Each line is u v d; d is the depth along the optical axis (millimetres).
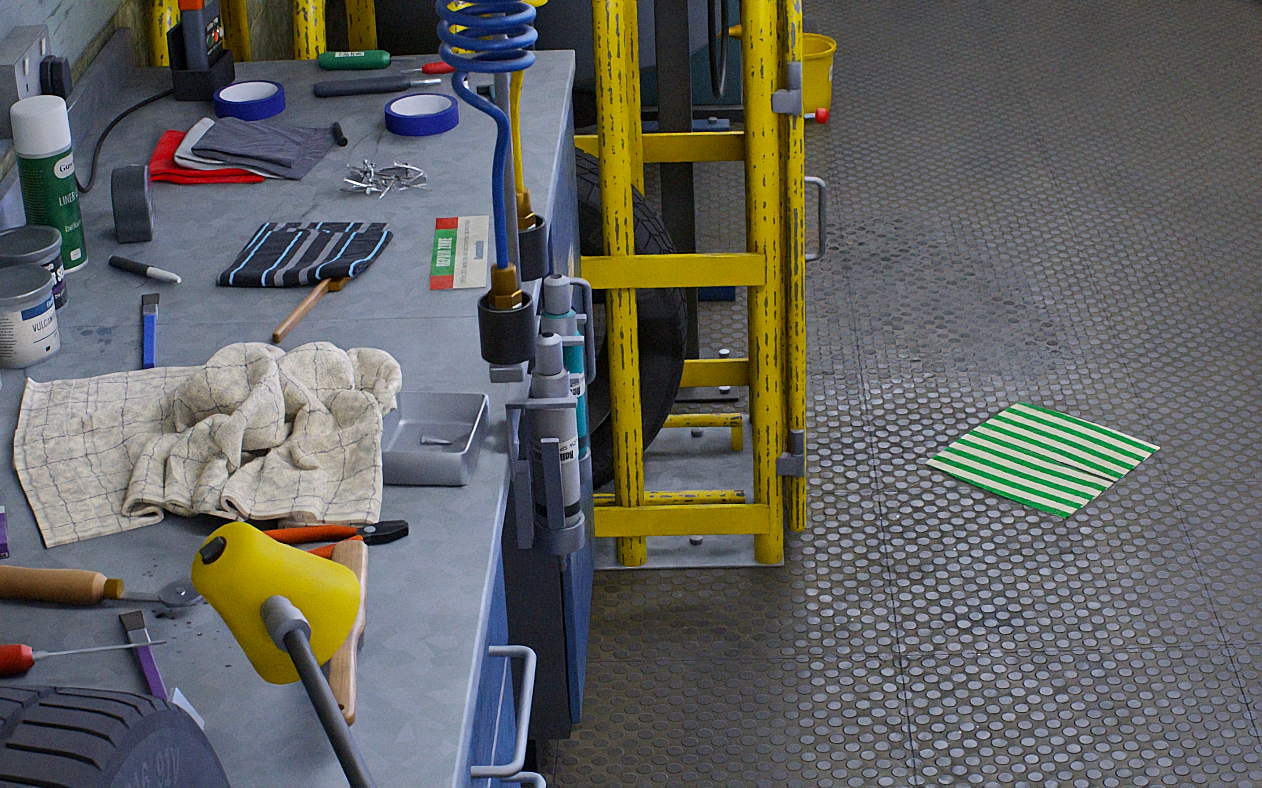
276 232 2536
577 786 3077
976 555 3580
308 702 1709
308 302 2353
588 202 3485
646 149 3816
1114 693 3212
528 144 2781
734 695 3260
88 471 2048
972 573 3531
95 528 1953
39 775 1098
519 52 1484
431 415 2110
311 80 3046
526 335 1547
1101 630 3364
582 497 3168
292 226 2562
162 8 3221
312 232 2531
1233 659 3271
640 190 3816
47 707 1179
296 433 2048
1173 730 3120
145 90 3048
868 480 3816
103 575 1848
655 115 5422
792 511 3551
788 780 3068
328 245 2495
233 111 2902
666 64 3879
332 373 2087
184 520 1970
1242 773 3017
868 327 4358
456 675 1736
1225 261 4577
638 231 3524
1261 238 4679
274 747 1657
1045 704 3198
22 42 2532
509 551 2911
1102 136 5255
